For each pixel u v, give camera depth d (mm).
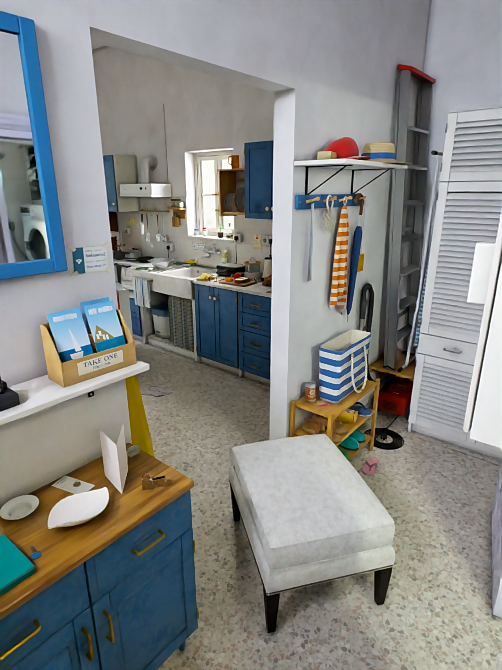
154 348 4887
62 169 1241
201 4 1492
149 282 4596
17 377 1261
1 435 1259
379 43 2476
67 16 1169
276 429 2589
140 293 4657
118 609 1299
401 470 2755
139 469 1474
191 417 3403
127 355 1374
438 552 2132
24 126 1133
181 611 1551
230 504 2461
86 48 1224
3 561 1086
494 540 2090
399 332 3285
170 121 4690
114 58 5017
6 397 1107
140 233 5490
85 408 1459
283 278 2282
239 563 2072
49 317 1235
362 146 2565
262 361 3857
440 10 2866
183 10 1442
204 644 1703
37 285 1252
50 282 1280
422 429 3157
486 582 1969
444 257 2720
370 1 2314
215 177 4649
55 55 1165
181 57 1507
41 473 1382
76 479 1423
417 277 3338
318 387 2723
